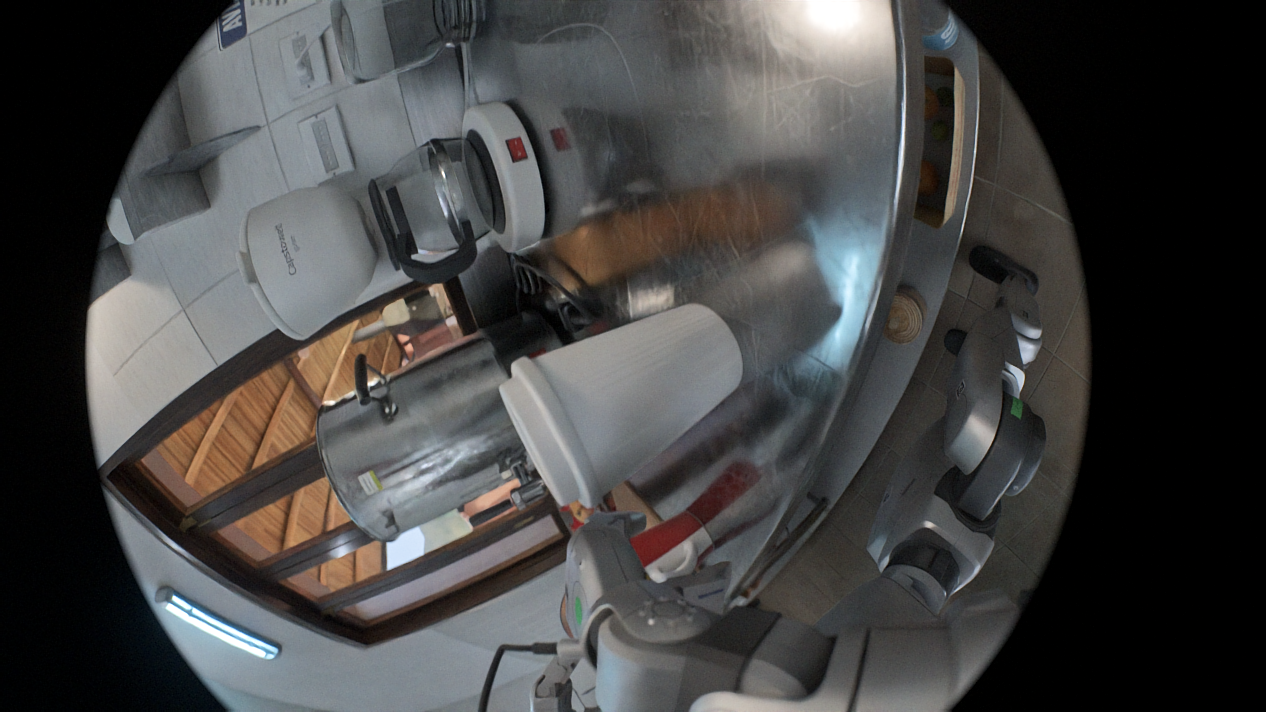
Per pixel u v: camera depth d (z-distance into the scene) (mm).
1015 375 198
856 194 99
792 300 153
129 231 159
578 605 173
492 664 132
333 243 278
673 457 360
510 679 2392
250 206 367
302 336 315
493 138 299
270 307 254
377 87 392
